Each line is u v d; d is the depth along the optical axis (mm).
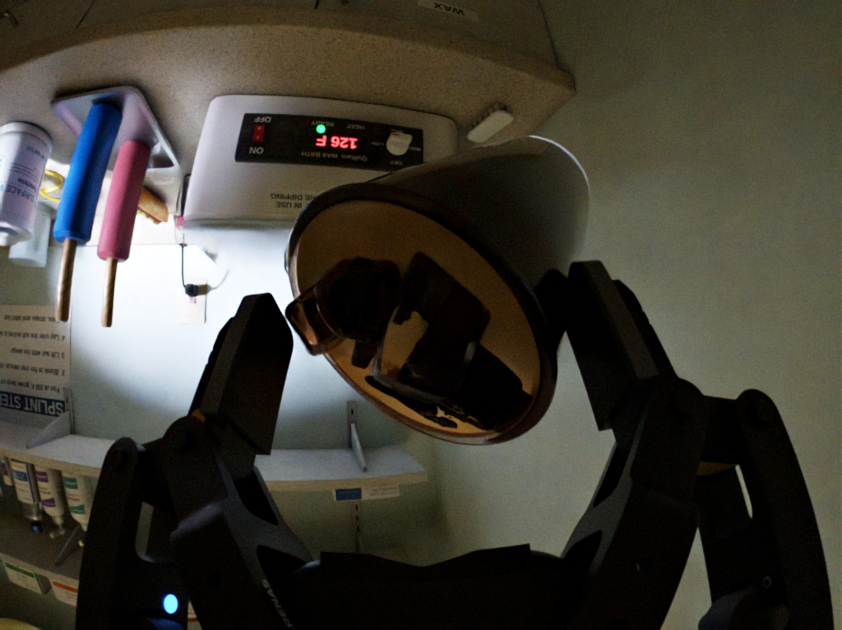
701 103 239
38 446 437
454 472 795
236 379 69
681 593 228
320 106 413
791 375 177
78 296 643
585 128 404
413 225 72
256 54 316
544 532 460
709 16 198
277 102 394
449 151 470
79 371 628
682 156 273
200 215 356
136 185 420
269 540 52
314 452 783
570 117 430
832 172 133
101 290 672
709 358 255
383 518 863
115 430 652
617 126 351
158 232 722
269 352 86
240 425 68
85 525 459
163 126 406
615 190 366
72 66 217
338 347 118
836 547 103
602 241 391
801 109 145
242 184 373
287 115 386
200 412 63
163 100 349
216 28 260
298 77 370
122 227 403
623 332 66
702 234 262
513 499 550
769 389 195
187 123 416
